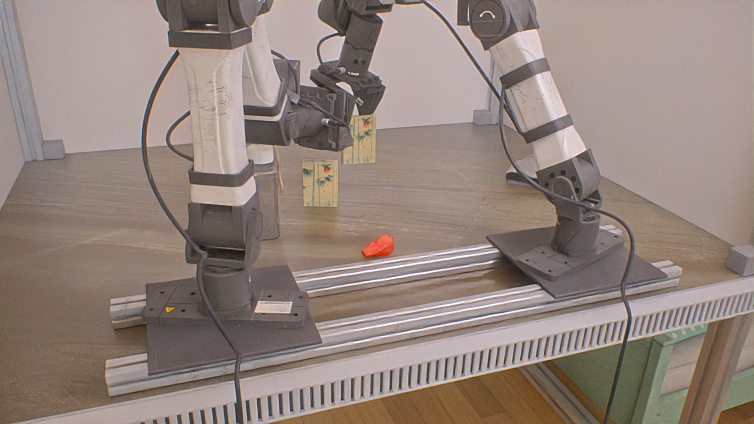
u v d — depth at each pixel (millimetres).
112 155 1408
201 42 625
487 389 1903
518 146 1552
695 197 1129
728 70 1029
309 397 714
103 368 717
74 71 1350
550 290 837
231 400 678
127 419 646
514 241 972
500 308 819
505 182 1314
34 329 783
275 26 1459
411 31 1580
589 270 891
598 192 916
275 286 827
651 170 1225
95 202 1159
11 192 1193
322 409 727
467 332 804
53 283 887
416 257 928
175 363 672
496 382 1935
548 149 879
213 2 609
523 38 859
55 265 936
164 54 1400
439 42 1619
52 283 887
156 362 673
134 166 1345
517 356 808
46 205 1141
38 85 1337
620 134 1297
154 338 713
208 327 736
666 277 887
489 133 1651
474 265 949
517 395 1881
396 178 1319
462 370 787
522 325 827
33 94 1333
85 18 1315
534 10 898
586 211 877
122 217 1101
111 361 682
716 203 1086
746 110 1007
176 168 1340
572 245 900
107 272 921
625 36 1248
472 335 805
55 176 1278
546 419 1788
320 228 1081
